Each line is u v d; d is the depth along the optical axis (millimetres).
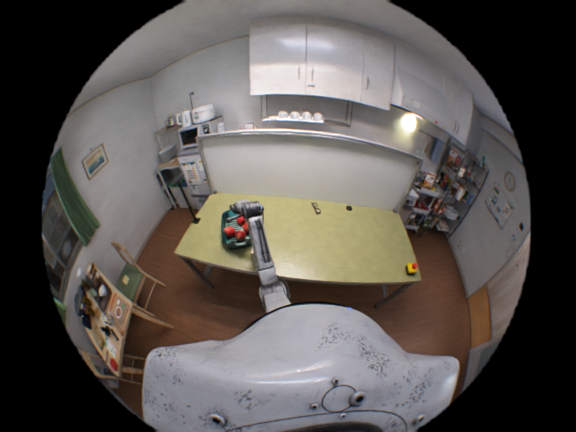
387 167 999
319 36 542
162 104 1323
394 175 1029
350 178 1140
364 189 1185
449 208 1584
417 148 1352
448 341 743
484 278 758
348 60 677
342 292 1474
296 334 75
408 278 819
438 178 1468
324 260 953
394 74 638
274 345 69
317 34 528
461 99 407
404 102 703
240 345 75
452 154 1117
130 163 1299
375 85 786
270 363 54
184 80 1117
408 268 833
